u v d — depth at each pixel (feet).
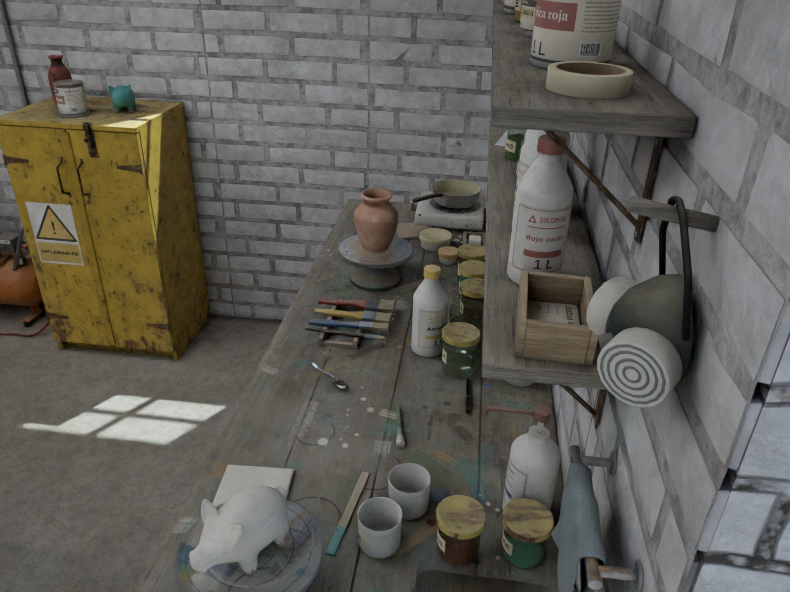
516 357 2.841
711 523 1.875
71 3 9.024
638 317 2.077
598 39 2.778
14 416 8.849
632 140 3.128
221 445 4.396
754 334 1.655
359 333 5.432
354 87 9.056
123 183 8.613
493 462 4.316
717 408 1.849
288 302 10.899
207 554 2.951
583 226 4.122
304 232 10.230
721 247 1.920
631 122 2.240
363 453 4.361
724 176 1.949
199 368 9.898
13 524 7.277
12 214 10.794
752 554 1.907
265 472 4.140
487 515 3.925
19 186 8.847
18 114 8.633
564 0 2.719
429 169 9.466
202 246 10.602
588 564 2.446
